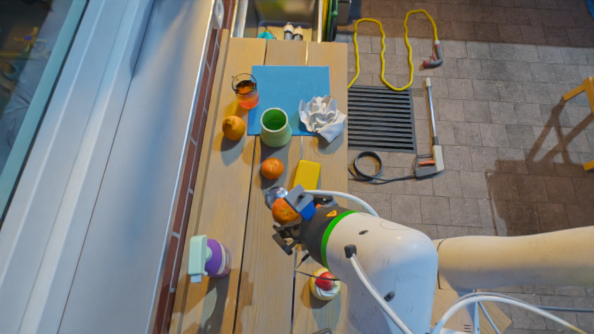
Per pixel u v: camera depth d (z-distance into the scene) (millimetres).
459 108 2014
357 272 373
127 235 596
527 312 1595
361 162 1870
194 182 890
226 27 1144
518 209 1784
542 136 1952
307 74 1060
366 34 2217
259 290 819
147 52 748
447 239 823
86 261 578
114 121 666
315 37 1414
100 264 577
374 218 435
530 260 612
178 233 791
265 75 1056
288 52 1093
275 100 1022
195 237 619
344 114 1010
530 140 1941
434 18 2279
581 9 2334
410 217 1758
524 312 1594
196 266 591
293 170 939
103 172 638
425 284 360
